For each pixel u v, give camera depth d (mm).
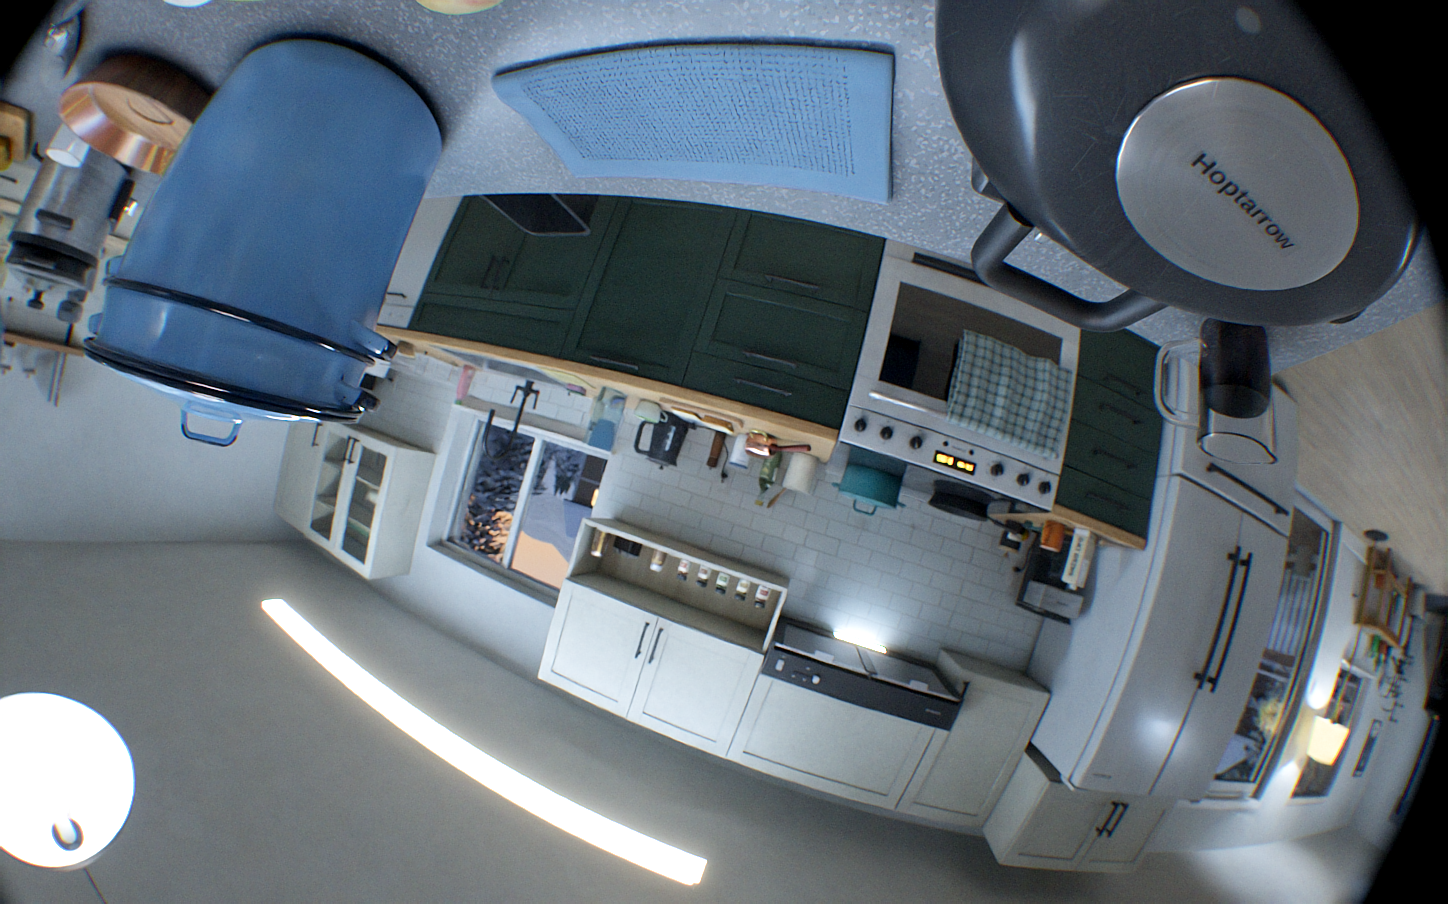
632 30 204
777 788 2037
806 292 1535
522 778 1552
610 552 2310
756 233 1595
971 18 75
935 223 310
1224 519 970
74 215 221
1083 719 1213
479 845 1182
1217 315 108
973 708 1581
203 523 2115
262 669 1464
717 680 1848
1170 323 250
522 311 1814
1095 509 1248
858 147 251
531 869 1162
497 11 191
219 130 169
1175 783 937
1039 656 1701
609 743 2071
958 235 311
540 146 358
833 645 1833
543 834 1341
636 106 272
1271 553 871
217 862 594
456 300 1913
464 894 964
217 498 2195
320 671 1680
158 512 1770
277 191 213
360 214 279
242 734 1083
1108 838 1117
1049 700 1487
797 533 2104
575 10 190
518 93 267
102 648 878
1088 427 1264
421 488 2588
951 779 1577
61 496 1071
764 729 1790
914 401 1389
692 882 1266
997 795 1506
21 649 475
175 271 179
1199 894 854
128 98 146
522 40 220
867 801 1654
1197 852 1236
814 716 1744
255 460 2434
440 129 340
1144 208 91
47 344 754
